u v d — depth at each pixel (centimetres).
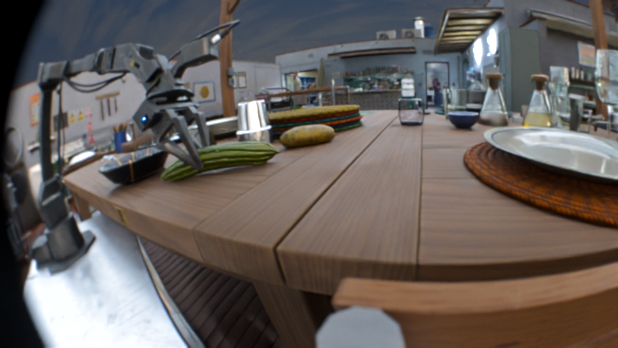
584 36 334.4
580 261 10.7
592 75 358.2
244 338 71.3
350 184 23.6
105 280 17.8
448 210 17.6
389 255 13.0
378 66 961.2
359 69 976.8
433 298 6.2
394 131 52.7
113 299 15.5
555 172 20.9
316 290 14.2
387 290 6.7
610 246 10.2
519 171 22.5
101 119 255.8
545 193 17.1
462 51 849.3
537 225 14.3
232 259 14.9
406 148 36.9
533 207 16.7
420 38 896.2
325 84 980.4
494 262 11.6
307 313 22.1
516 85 285.8
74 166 86.6
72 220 19.9
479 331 6.2
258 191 22.6
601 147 27.0
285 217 17.5
